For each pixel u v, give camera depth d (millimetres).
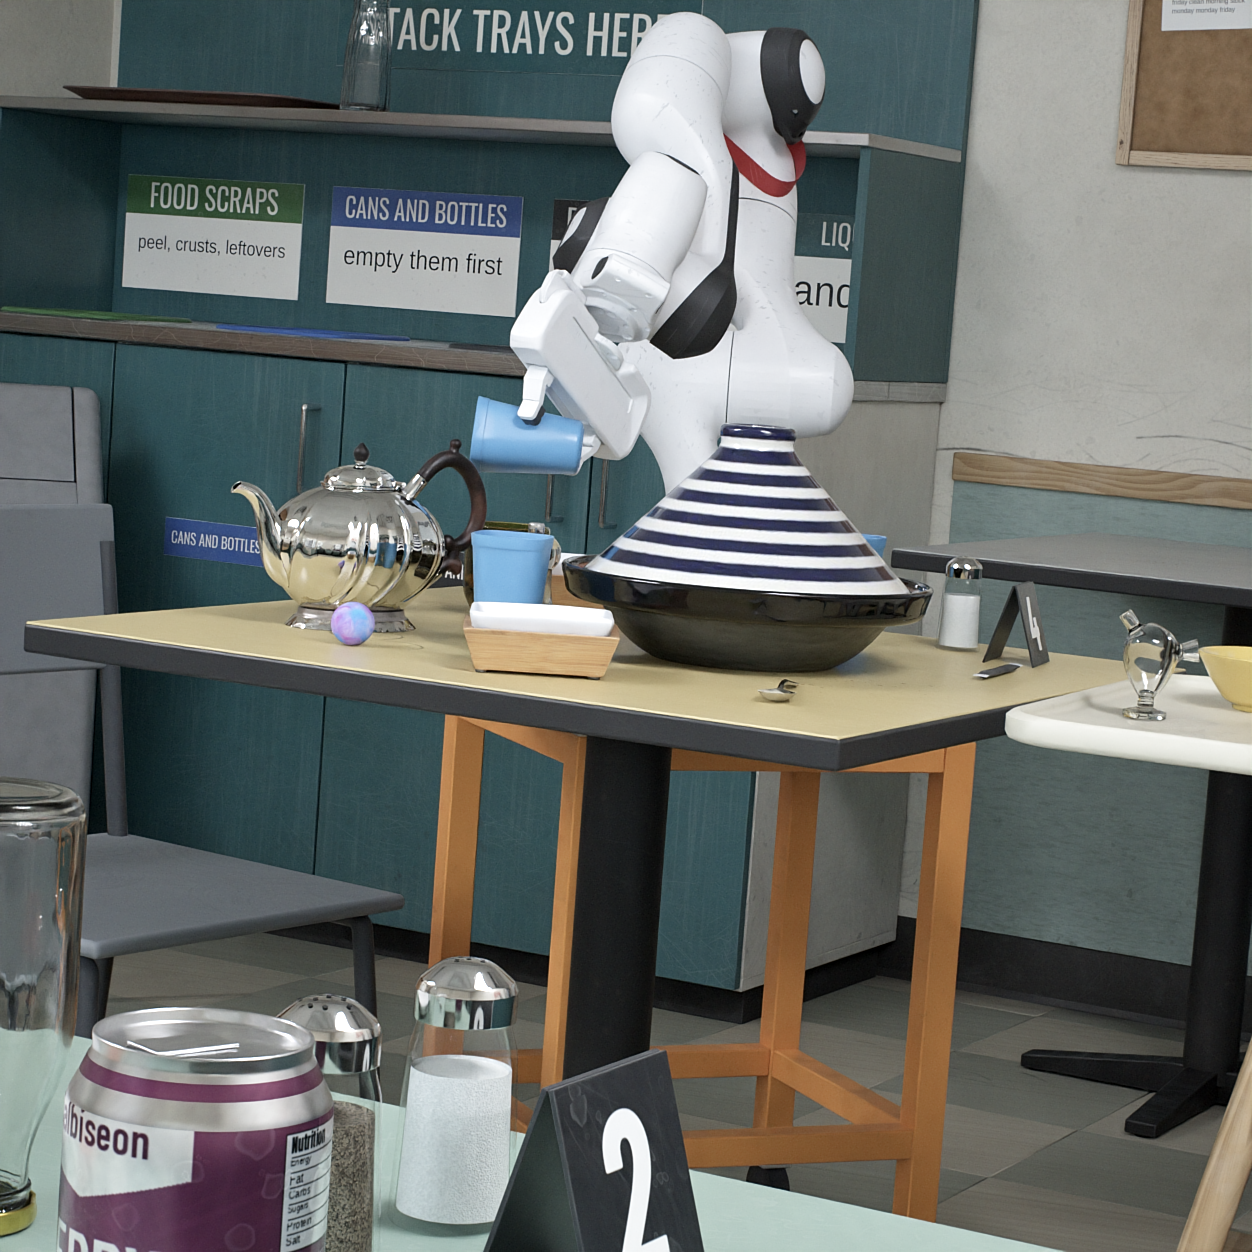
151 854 3232
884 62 5048
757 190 3427
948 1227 1091
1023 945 5041
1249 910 4422
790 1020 3693
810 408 3344
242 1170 774
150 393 5098
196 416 5058
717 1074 3668
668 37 3305
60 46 5673
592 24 5289
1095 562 4257
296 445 4969
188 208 5700
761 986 4776
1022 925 5035
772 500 2695
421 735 4889
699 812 4667
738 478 2708
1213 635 4859
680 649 2690
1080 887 4985
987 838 5055
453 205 5437
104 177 5737
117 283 5790
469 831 3511
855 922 4999
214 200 5673
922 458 5020
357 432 4914
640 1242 973
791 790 3660
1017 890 5035
